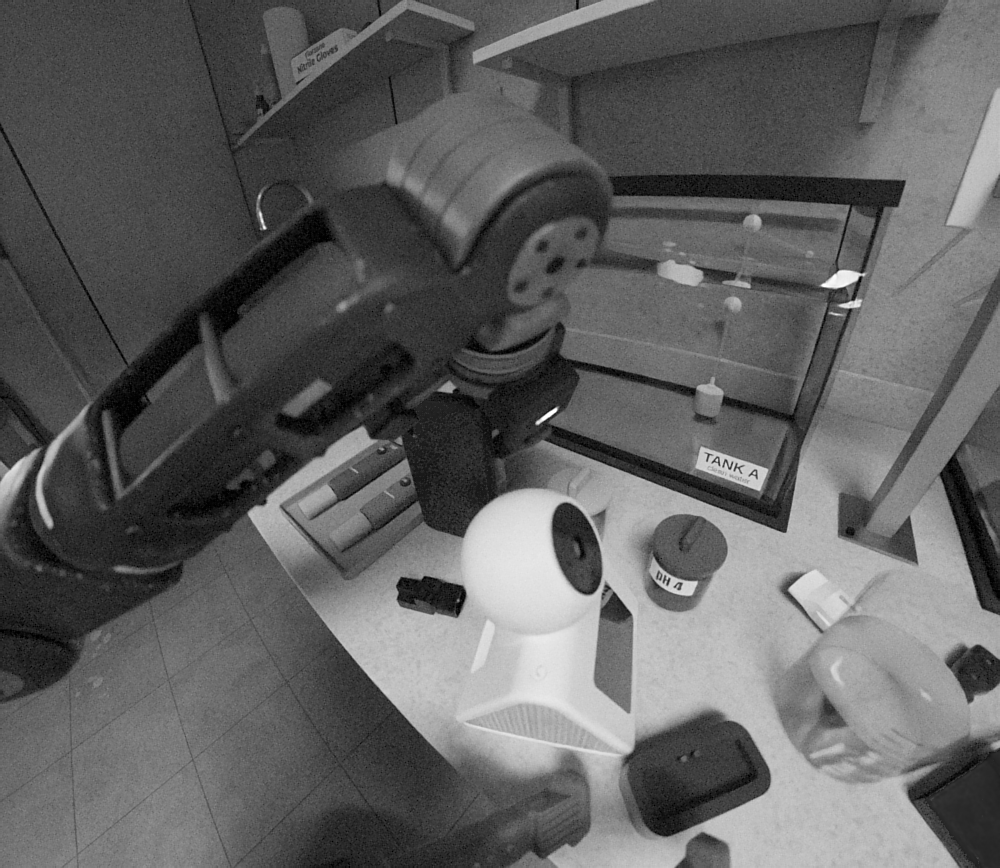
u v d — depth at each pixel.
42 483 0.100
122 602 0.125
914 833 0.144
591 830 0.176
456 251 0.104
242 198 1.632
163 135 1.284
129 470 0.110
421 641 0.293
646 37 0.387
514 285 0.118
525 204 0.096
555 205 0.099
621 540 0.370
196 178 1.444
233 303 0.120
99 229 1.229
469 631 0.300
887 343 0.447
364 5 0.697
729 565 0.327
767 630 0.267
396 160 0.113
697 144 0.488
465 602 0.324
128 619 1.047
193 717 0.801
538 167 0.092
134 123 1.191
